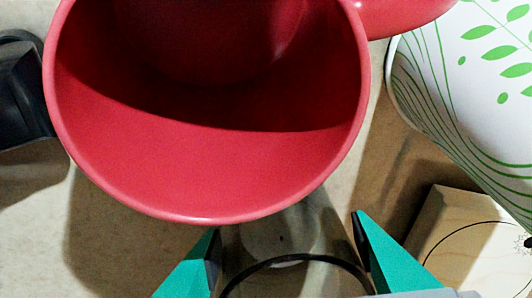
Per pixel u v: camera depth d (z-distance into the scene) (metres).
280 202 0.160
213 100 0.229
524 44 0.181
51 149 0.254
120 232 0.279
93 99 0.170
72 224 0.275
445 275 0.281
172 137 0.196
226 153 0.192
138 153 0.175
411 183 0.279
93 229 0.277
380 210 0.286
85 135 0.155
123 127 0.180
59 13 0.129
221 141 0.199
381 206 0.284
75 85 0.157
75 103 0.155
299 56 0.217
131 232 0.280
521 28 0.188
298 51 0.220
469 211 0.263
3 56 0.202
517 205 0.167
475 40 0.197
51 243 0.279
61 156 0.256
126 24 0.226
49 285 0.292
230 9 0.226
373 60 0.246
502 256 0.278
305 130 0.179
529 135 0.161
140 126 0.189
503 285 0.287
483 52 0.190
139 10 0.223
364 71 0.142
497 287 0.288
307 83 0.197
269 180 0.171
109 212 0.273
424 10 0.149
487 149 0.177
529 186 0.159
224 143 0.198
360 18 0.148
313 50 0.202
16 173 0.259
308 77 0.198
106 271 0.291
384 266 0.169
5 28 0.227
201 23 0.227
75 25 0.155
